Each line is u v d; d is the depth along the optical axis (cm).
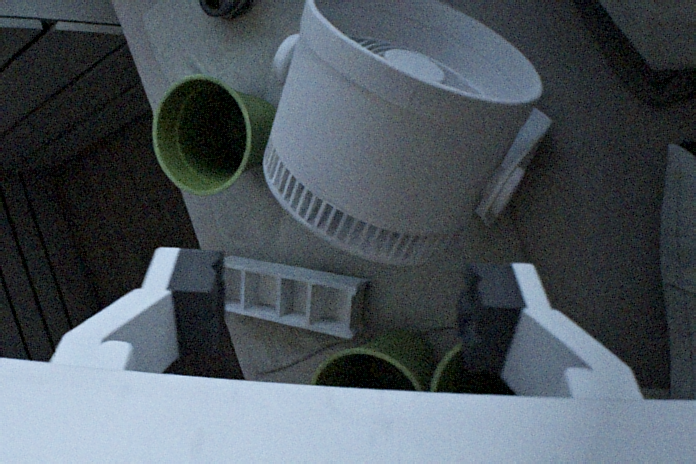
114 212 200.4
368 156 37.4
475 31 42.5
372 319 63.0
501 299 10.8
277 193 45.3
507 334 11.0
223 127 69.0
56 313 203.6
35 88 122.7
